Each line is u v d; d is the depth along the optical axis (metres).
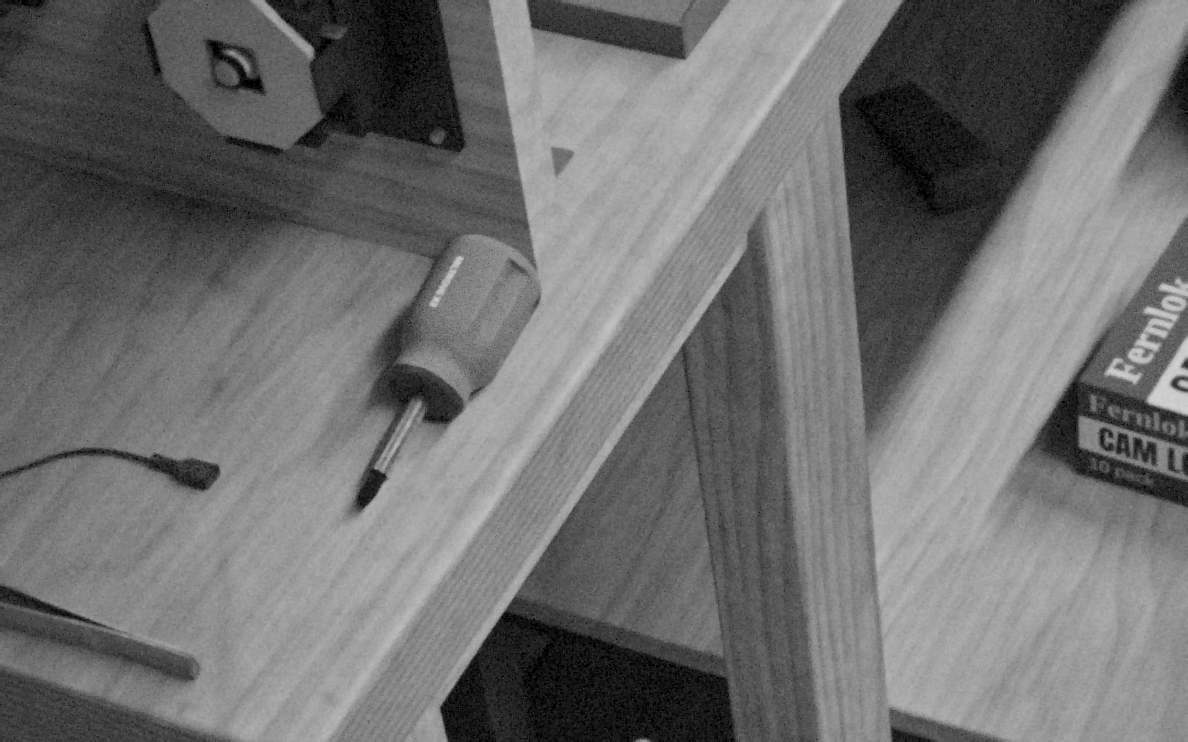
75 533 0.852
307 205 0.932
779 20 0.986
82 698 0.810
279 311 0.911
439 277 0.864
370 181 0.910
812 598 1.229
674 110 0.958
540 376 0.875
